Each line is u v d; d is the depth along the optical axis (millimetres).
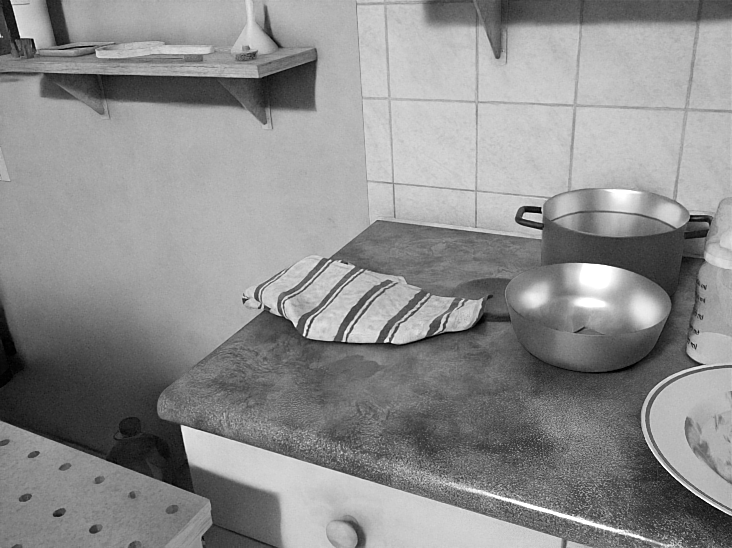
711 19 926
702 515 596
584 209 1055
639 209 1030
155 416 1852
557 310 888
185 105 1382
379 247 1163
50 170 1642
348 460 705
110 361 1842
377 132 1216
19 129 1632
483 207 1183
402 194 1243
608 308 873
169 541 647
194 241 1523
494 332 891
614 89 1015
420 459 683
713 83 955
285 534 847
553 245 947
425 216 1240
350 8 1146
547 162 1102
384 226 1247
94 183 1592
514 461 672
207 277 1551
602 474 648
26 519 684
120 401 1896
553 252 950
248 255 1469
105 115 1485
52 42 1388
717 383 732
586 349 736
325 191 1315
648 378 781
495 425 723
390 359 849
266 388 810
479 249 1130
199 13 1281
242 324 1561
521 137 1105
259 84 1268
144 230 1581
